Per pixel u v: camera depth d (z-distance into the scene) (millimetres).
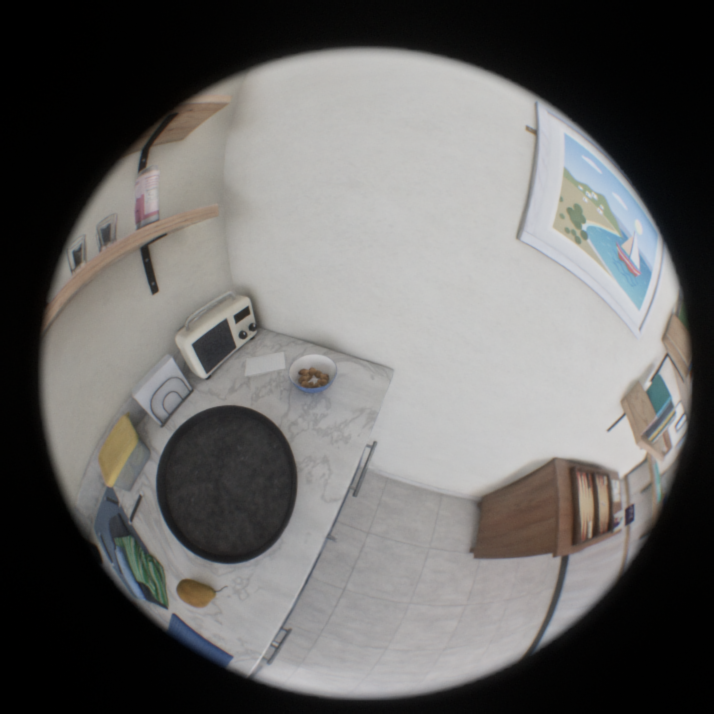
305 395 481
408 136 182
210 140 144
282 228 396
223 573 166
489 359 450
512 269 296
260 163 266
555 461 555
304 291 510
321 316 549
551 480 533
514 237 253
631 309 148
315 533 269
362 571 755
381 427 823
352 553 833
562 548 271
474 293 365
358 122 173
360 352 590
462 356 476
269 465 342
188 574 128
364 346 569
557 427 482
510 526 628
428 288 398
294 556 231
